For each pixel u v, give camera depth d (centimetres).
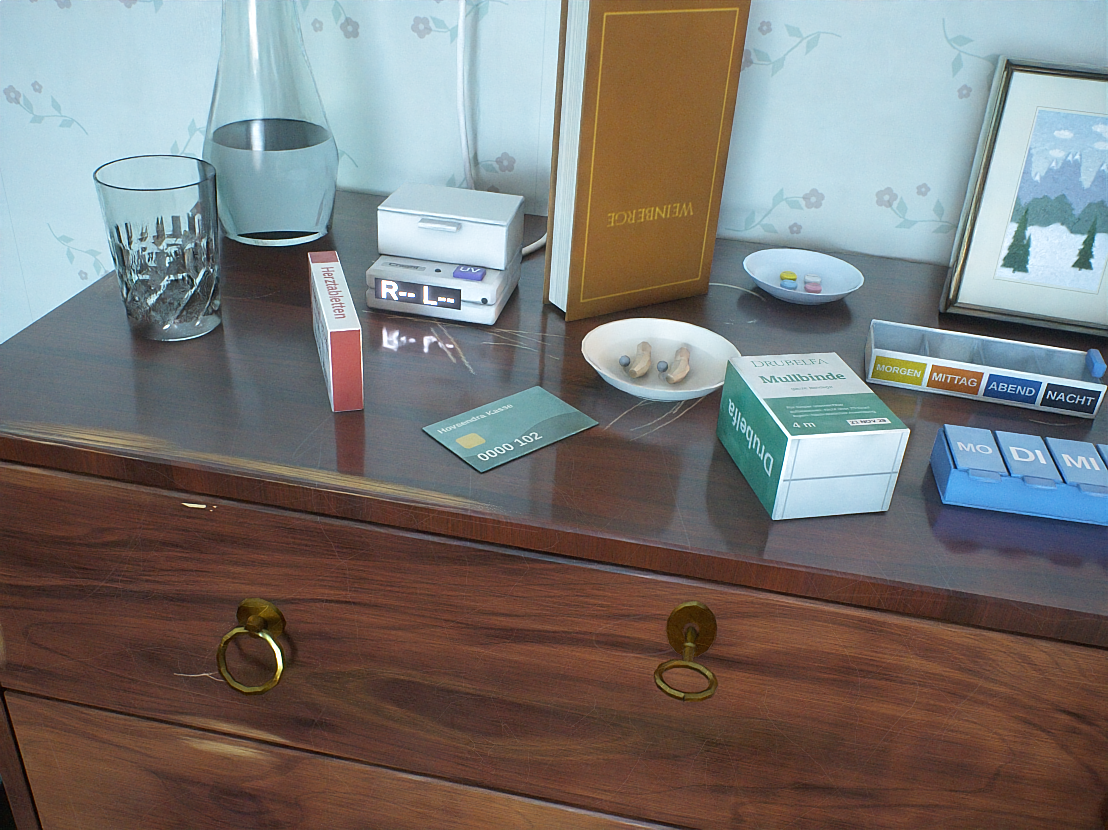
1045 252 72.3
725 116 69.3
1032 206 71.7
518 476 53.8
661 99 65.9
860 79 80.6
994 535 51.8
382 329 67.8
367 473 53.2
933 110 80.7
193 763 64.8
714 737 55.1
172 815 68.0
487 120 87.9
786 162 84.8
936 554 50.2
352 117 90.1
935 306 76.9
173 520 55.0
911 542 50.9
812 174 84.9
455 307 68.6
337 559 54.1
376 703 58.9
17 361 61.1
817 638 50.5
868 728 52.7
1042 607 47.3
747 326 71.8
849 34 79.2
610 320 71.2
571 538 50.4
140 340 64.4
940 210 84.3
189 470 53.0
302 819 65.5
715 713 54.2
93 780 67.8
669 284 73.8
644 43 63.2
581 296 70.1
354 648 57.1
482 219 68.2
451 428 57.3
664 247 71.9
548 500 52.1
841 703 52.2
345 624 56.3
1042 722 50.4
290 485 52.2
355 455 54.6
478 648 55.2
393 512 51.8
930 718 51.6
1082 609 47.2
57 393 58.2
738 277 79.5
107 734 65.1
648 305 73.8
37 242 102.8
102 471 54.2
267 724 61.6
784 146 84.2
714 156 70.4
